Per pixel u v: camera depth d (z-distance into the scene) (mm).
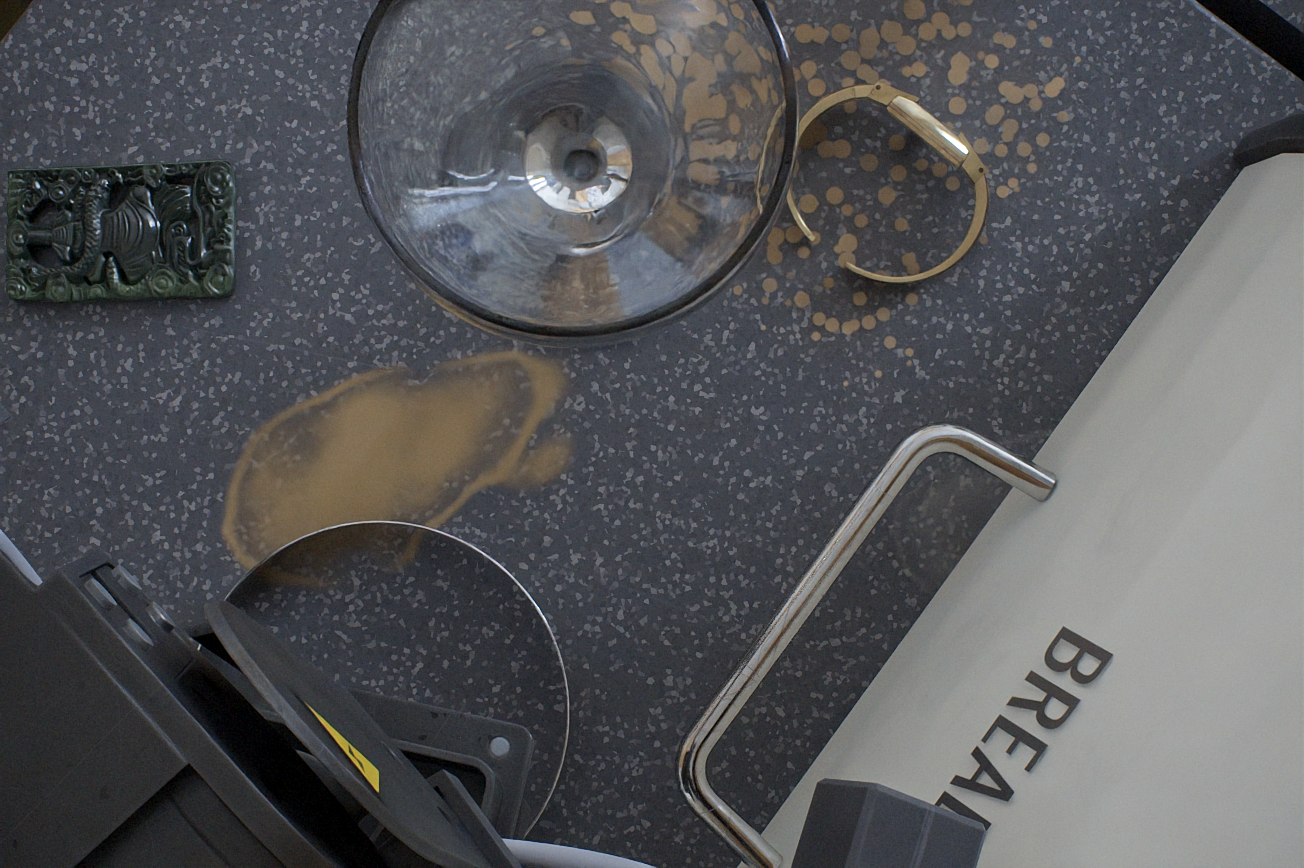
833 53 723
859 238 719
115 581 432
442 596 712
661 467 714
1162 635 597
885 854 536
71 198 712
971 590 668
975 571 676
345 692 472
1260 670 577
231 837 394
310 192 719
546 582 712
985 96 722
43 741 391
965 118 721
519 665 711
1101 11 724
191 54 722
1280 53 749
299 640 711
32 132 720
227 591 712
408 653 711
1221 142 721
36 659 392
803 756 709
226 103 721
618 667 711
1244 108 722
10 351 716
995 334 717
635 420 715
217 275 710
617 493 714
